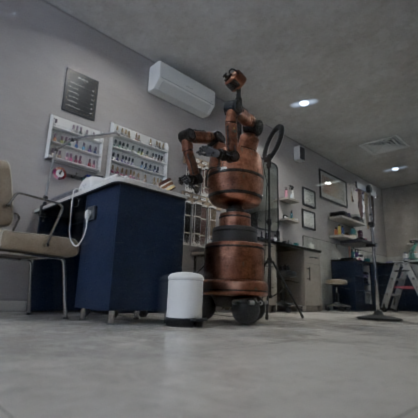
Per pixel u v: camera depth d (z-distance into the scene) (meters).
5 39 2.844
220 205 2.500
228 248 2.243
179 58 3.821
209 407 0.526
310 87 4.267
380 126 5.160
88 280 2.015
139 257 1.970
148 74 3.815
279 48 3.618
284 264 4.401
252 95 4.477
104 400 0.544
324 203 6.106
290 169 5.509
